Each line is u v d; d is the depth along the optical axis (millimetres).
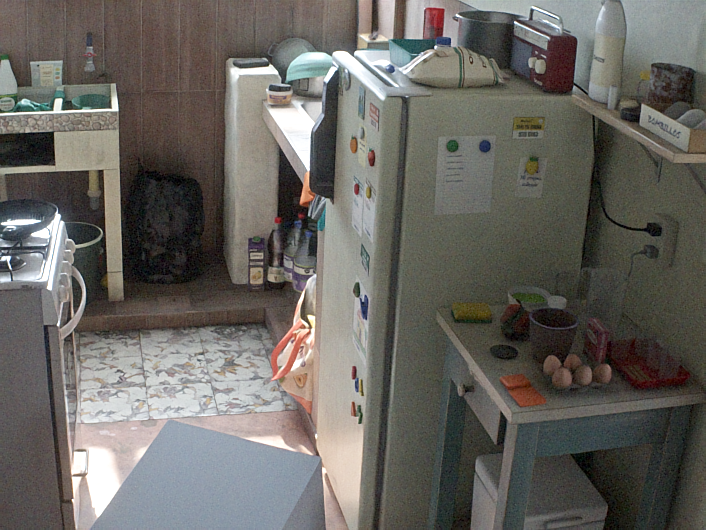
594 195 2853
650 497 2442
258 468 2344
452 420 2731
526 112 2594
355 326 2878
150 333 4367
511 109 2582
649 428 2350
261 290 4654
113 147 4221
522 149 2629
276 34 4704
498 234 2704
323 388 3337
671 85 2262
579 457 2881
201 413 3789
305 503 2314
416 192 2607
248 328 4460
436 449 2810
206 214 4950
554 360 2317
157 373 4049
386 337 2746
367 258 2713
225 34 4650
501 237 2710
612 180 2746
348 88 2819
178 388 3949
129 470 3418
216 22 4621
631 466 2694
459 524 2897
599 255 2841
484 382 2363
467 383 2517
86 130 4173
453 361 2612
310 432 3640
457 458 2782
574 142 2656
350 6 4732
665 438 2369
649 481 2446
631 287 2665
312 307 3802
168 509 2243
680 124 2086
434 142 2568
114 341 4280
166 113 4724
